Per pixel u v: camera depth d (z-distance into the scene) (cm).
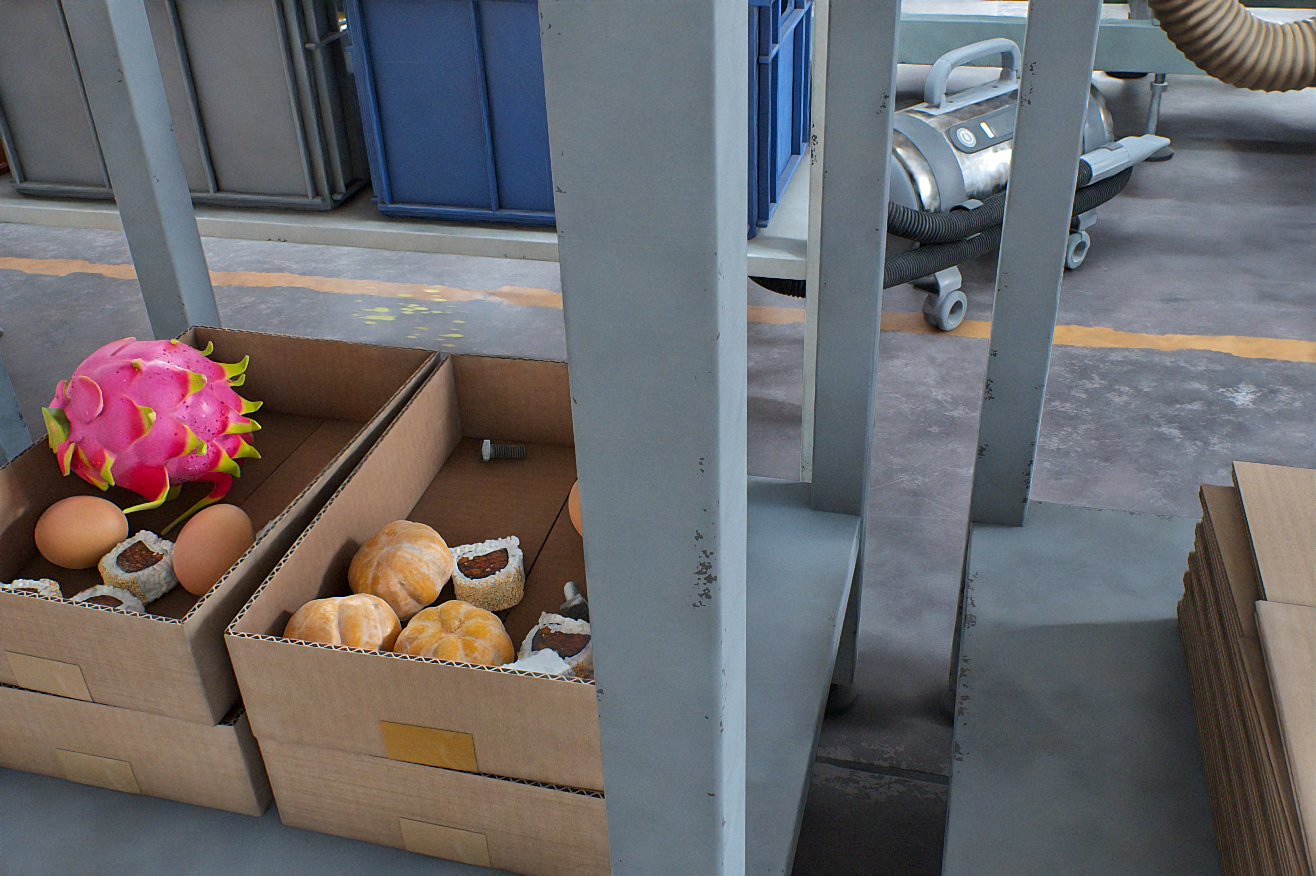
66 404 71.6
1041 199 74.1
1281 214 189.0
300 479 81.4
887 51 70.9
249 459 83.9
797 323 161.3
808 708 71.7
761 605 80.1
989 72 265.9
